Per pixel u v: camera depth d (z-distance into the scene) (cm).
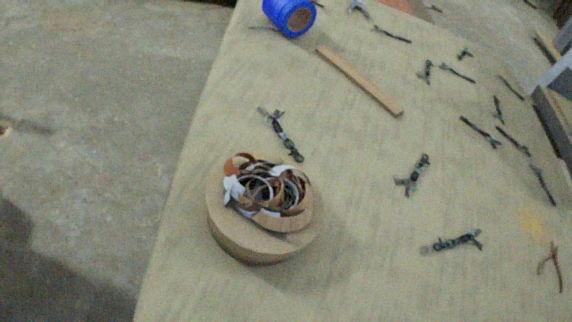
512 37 486.5
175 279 56.2
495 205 87.6
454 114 108.6
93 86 197.3
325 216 71.9
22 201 141.6
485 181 92.5
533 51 487.5
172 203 64.9
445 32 151.3
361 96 99.8
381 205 77.4
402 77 112.8
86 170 163.0
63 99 185.2
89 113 184.5
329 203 74.2
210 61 237.1
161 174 174.0
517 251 79.4
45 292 121.4
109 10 249.1
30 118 170.5
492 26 479.9
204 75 226.9
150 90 207.0
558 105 150.3
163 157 180.6
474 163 96.0
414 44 131.7
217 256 60.9
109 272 136.8
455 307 65.4
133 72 212.8
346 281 64.0
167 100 205.5
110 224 150.3
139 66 217.5
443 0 472.2
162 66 222.6
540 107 157.8
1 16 216.6
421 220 77.6
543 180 102.6
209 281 57.7
